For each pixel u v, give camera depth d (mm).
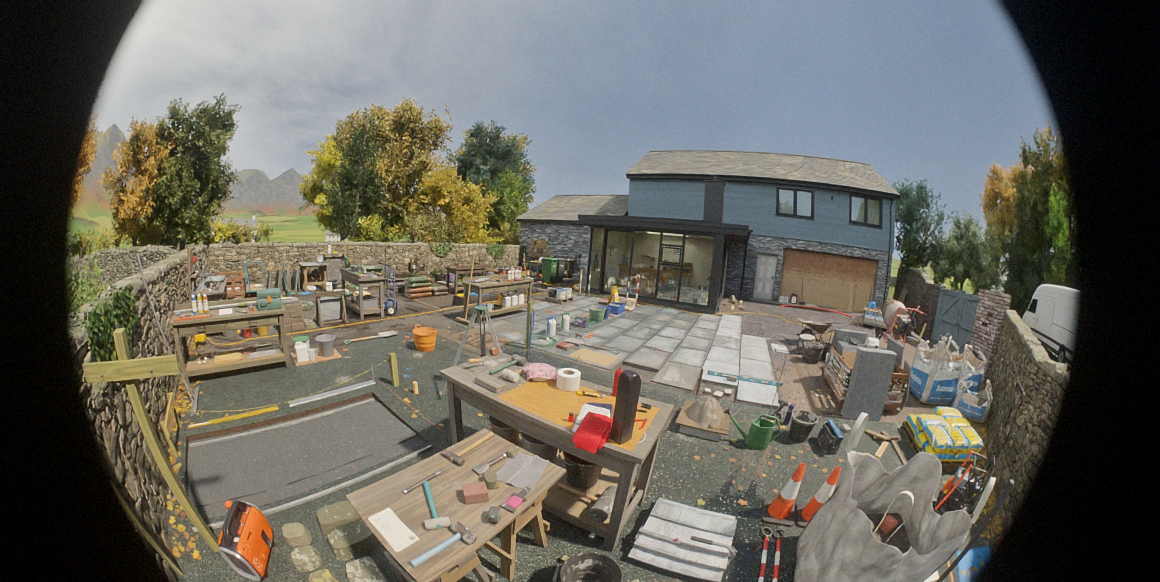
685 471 2206
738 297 12641
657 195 14648
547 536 1519
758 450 2381
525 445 1983
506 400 1746
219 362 1974
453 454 1327
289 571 605
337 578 759
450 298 8787
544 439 1612
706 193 8884
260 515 727
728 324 7504
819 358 4550
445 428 2387
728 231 8525
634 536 1530
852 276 10159
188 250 2241
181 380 1438
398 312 6345
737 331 6823
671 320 7753
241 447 1331
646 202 14971
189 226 12161
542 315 7373
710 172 13085
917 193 8698
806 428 2332
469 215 17285
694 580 1109
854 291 10117
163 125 6687
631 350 5304
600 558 1182
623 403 1368
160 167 7685
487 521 971
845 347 3352
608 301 8972
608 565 1150
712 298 8925
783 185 11498
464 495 1041
